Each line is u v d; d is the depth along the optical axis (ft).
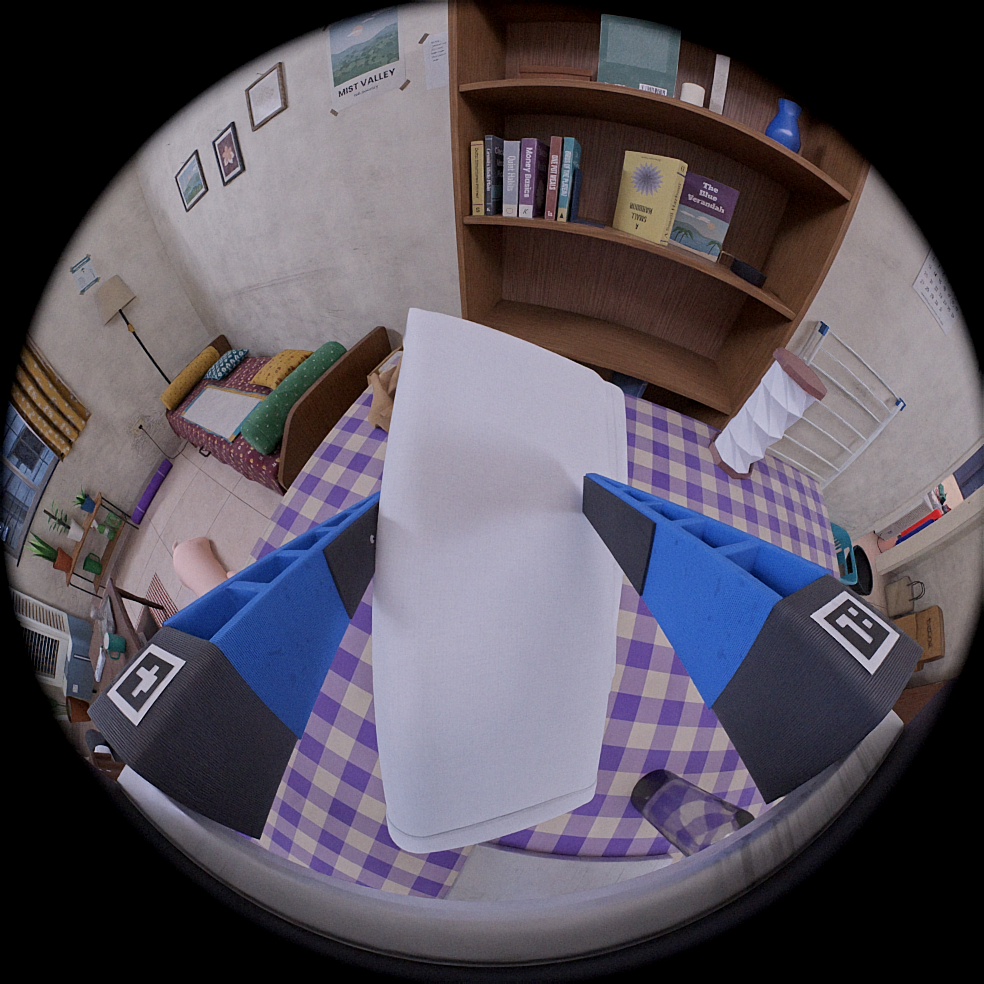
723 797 0.608
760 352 1.515
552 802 0.243
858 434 1.787
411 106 0.939
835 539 3.275
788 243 0.889
